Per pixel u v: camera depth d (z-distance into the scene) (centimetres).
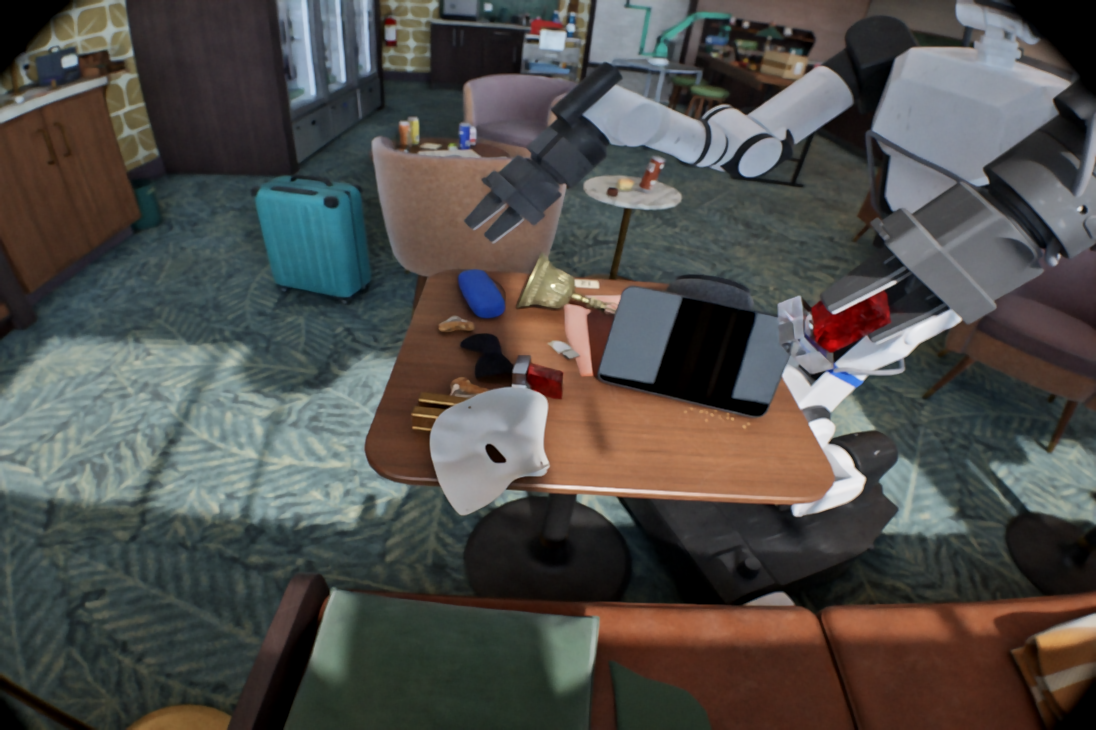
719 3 643.1
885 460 133.1
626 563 138.1
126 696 100.2
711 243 319.1
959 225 31.4
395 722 57.7
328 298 233.3
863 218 334.2
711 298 81.9
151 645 110.1
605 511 152.8
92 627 111.0
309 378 189.0
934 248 32.0
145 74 305.8
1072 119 26.1
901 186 76.7
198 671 107.2
